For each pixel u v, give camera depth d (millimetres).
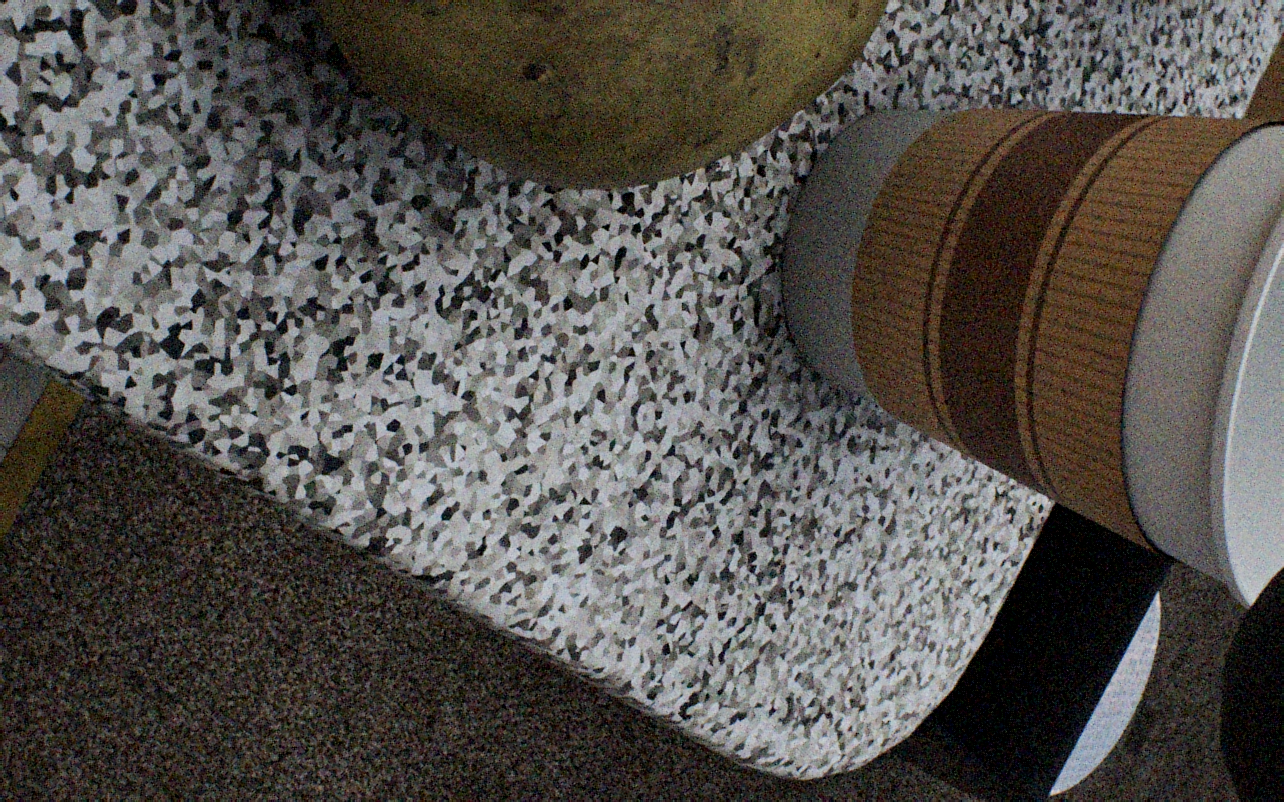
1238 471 335
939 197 318
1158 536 294
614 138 235
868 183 335
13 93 236
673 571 352
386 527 300
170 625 1348
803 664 389
